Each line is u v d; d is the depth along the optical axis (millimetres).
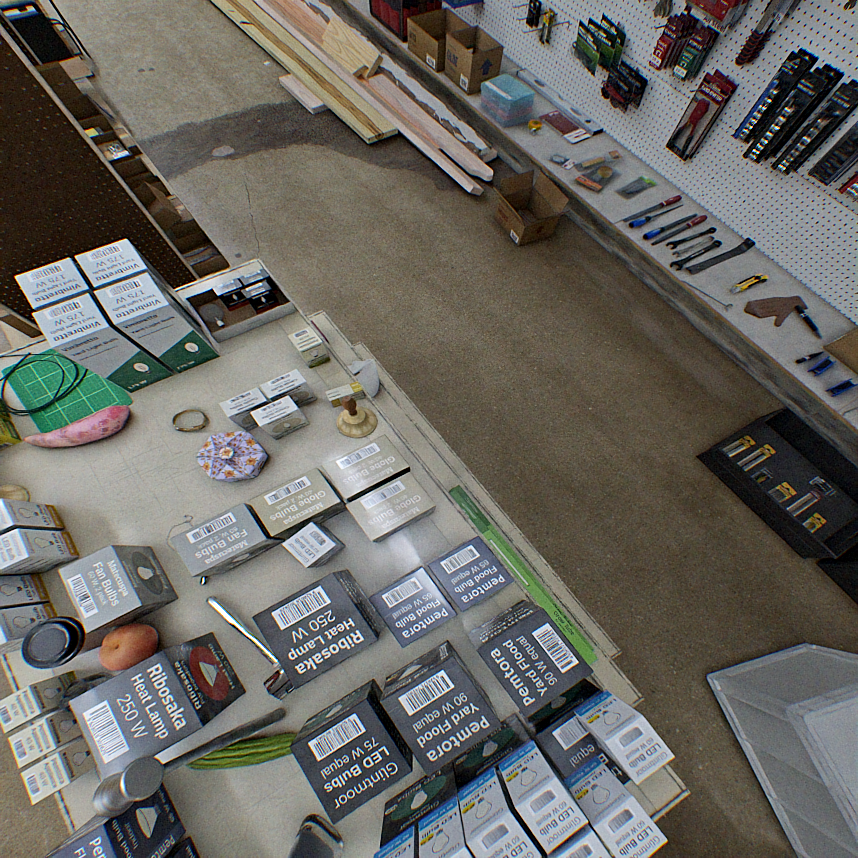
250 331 1040
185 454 923
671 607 1630
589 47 1856
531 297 2134
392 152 2472
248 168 2384
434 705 656
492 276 2173
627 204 2026
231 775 724
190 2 2931
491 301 2116
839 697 1196
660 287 2131
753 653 1583
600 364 2008
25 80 1102
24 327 1751
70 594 711
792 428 1830
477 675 791
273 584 835
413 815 639
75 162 1310
